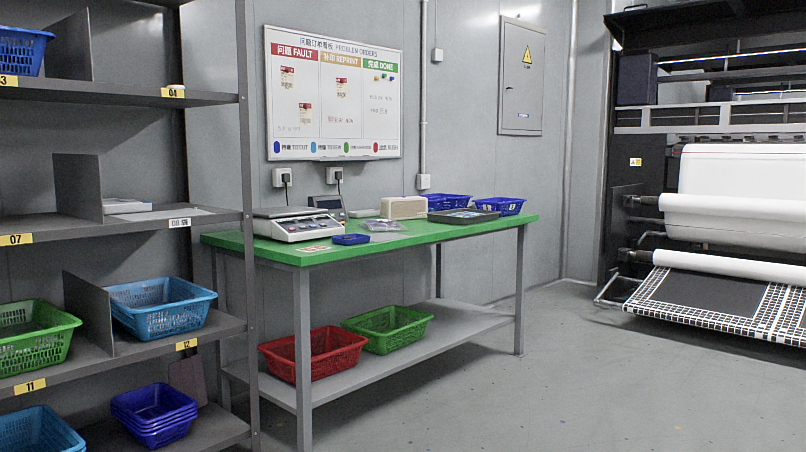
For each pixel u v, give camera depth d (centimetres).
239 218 187.6
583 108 455.5
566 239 477.3
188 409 190.3
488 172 385.0
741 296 338.0
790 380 276.0
